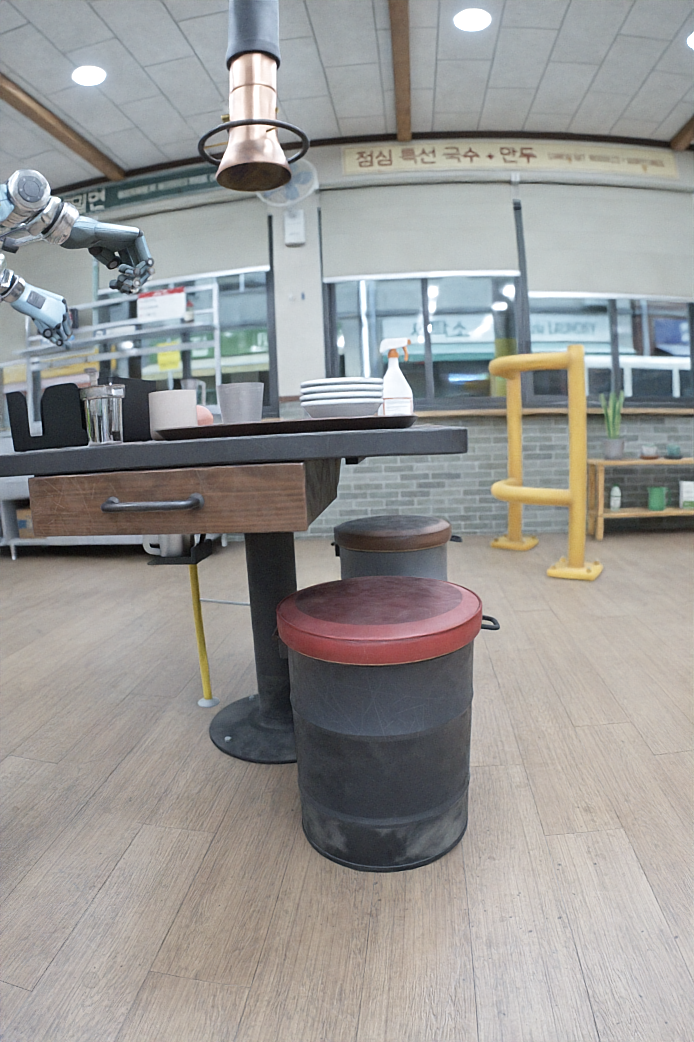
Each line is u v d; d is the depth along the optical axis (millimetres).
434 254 3461
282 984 635
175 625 2202
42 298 1127
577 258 3362
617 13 1926
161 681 1679
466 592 966
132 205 3628
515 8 2000
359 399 808
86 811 1022
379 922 752
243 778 1170
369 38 2295
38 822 968
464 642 844
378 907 785
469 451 3666
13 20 1753
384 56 2459
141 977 629
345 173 3457
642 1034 484
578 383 2499
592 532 3532
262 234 3551
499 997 589
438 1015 571
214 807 1062
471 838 938
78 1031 520
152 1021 555
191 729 1388
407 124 3112
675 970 570
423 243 3457
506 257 3414
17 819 968
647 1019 504
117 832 964
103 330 3548
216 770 1200
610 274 3352
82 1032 520
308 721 880
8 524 3547
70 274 3725
